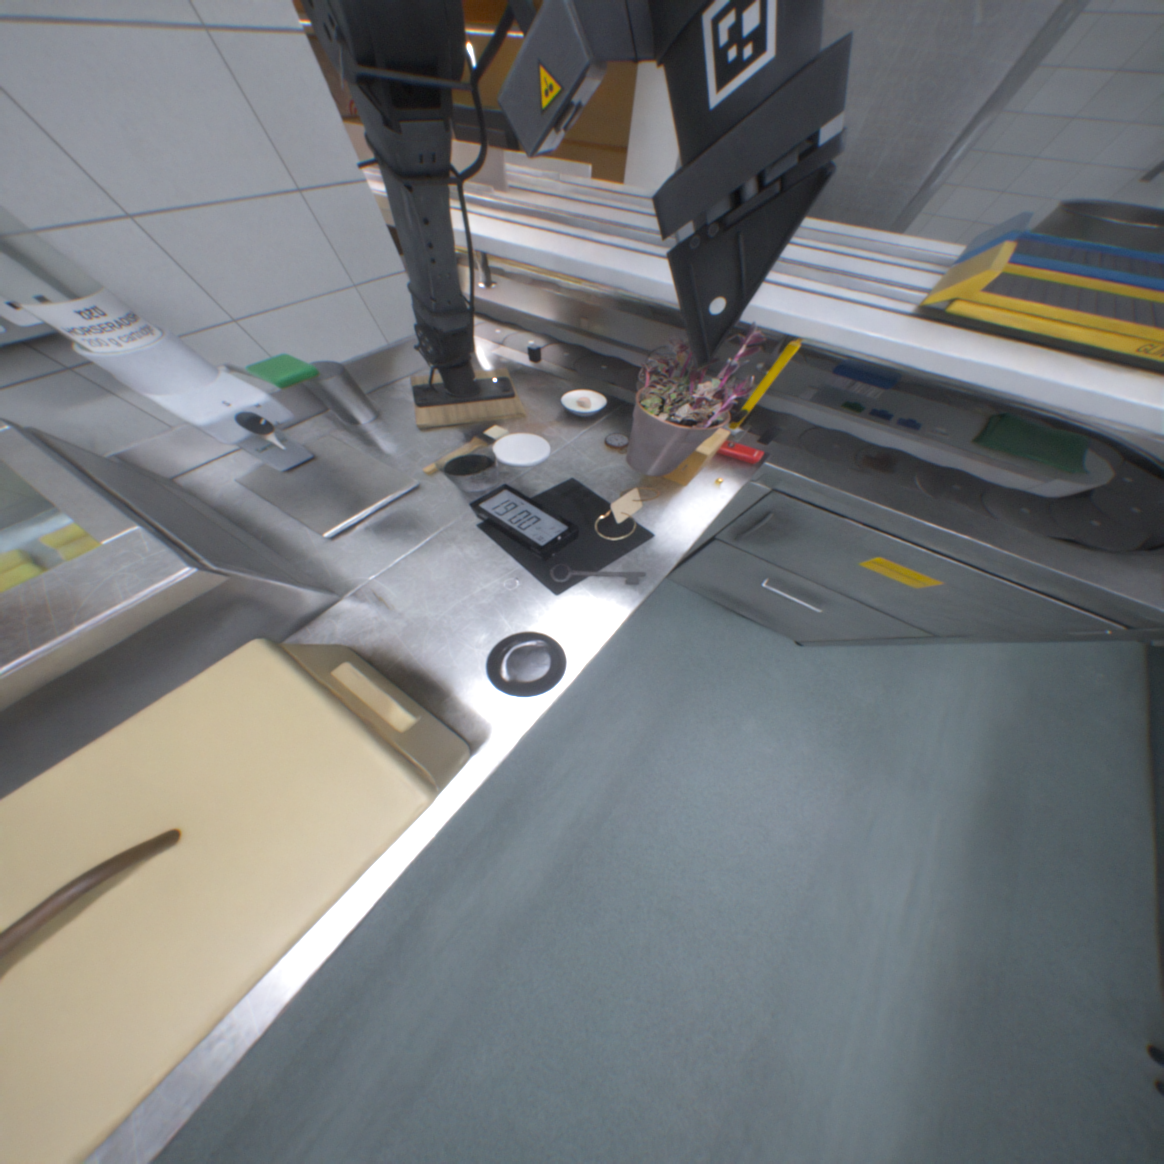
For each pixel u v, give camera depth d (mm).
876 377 590
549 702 306
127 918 161
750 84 115
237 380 291
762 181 144
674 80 123
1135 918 815
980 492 539
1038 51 529
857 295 421
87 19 233
